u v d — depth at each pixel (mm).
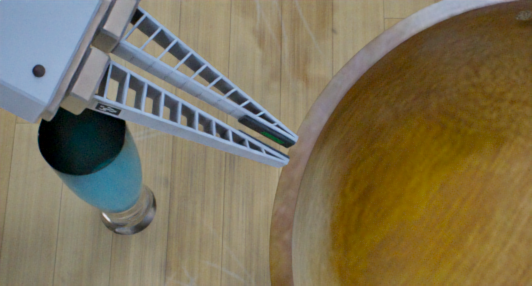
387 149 705
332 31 777
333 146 666
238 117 528
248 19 782
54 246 722
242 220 726
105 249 721
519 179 715
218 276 712
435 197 711
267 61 769
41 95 461
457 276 692
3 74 455
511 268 693
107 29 487
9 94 466
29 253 721
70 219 729
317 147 640
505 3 662
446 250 698
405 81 691
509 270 692
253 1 787
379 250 694
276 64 768
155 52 774
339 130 665
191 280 712
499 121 723
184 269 714
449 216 706
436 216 706
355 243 688
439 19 657
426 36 665
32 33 464
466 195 711
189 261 716
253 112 530
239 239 721
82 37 474
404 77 688
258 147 521
